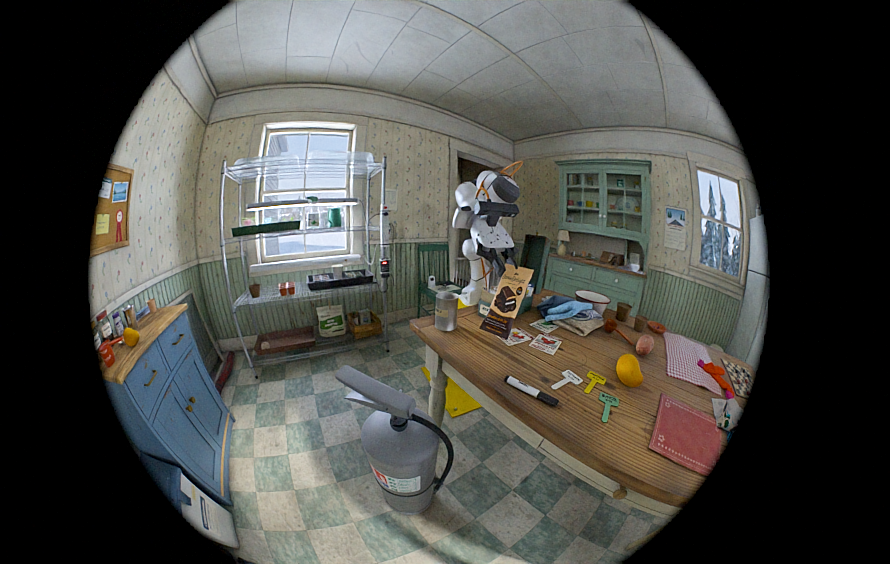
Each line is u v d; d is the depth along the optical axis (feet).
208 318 3.820
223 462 1.221
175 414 0.746
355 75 3.976
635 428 0.634
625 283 4.609
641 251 4.780
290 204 4.009
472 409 3.685
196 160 2.532
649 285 4.639
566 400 1.088
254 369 3.713
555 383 1.278
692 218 2.642
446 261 8.246
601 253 6.273
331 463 2.272
